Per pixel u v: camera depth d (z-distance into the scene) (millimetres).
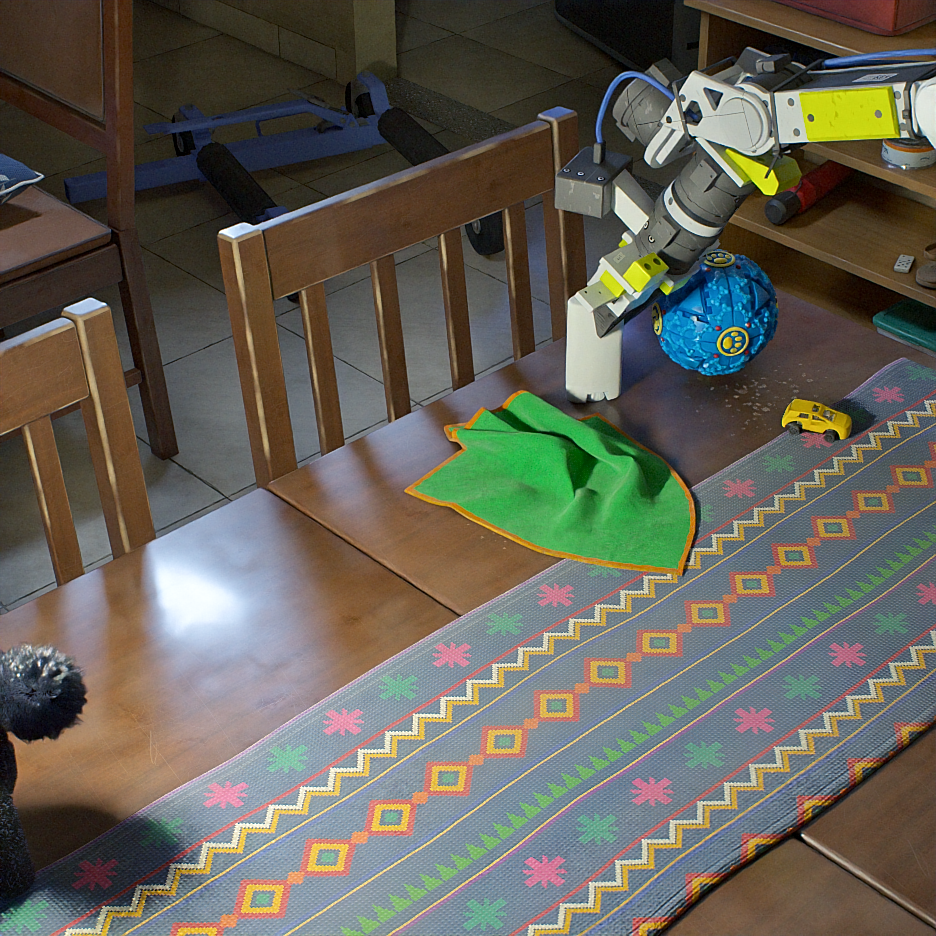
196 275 3568
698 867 1258
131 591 1521
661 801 1311
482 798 1316
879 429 1704
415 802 1314
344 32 4256
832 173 3232
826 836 1284
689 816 1298
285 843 1282
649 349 1832
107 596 1515
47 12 2751
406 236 1796
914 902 1234
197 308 3461
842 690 1406
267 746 1361
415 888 1247
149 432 3025
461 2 4772
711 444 1691
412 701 1401
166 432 3017
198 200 3837
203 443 3083
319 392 1792
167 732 1379
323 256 1737
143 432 3113
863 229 3152
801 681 1416
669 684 1415
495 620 1479
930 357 1813
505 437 1639
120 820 1305
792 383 1776
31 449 1564
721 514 1595
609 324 1664
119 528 1644
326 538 1578
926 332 3102
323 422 1807
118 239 2799
